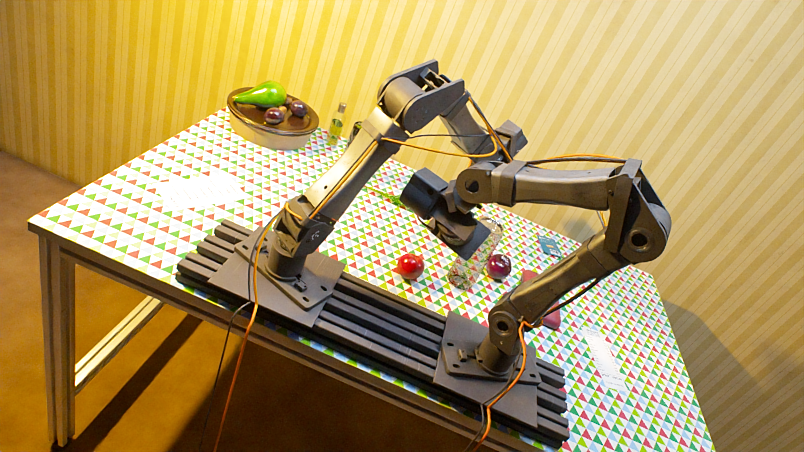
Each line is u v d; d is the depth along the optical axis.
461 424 0.907
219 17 1.548
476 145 0.978
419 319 0.956
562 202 0.723
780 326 1.635
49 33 1.707
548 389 0.928
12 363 1.383
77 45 1.706
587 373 1.067
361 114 1.600
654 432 0.997
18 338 1.443
